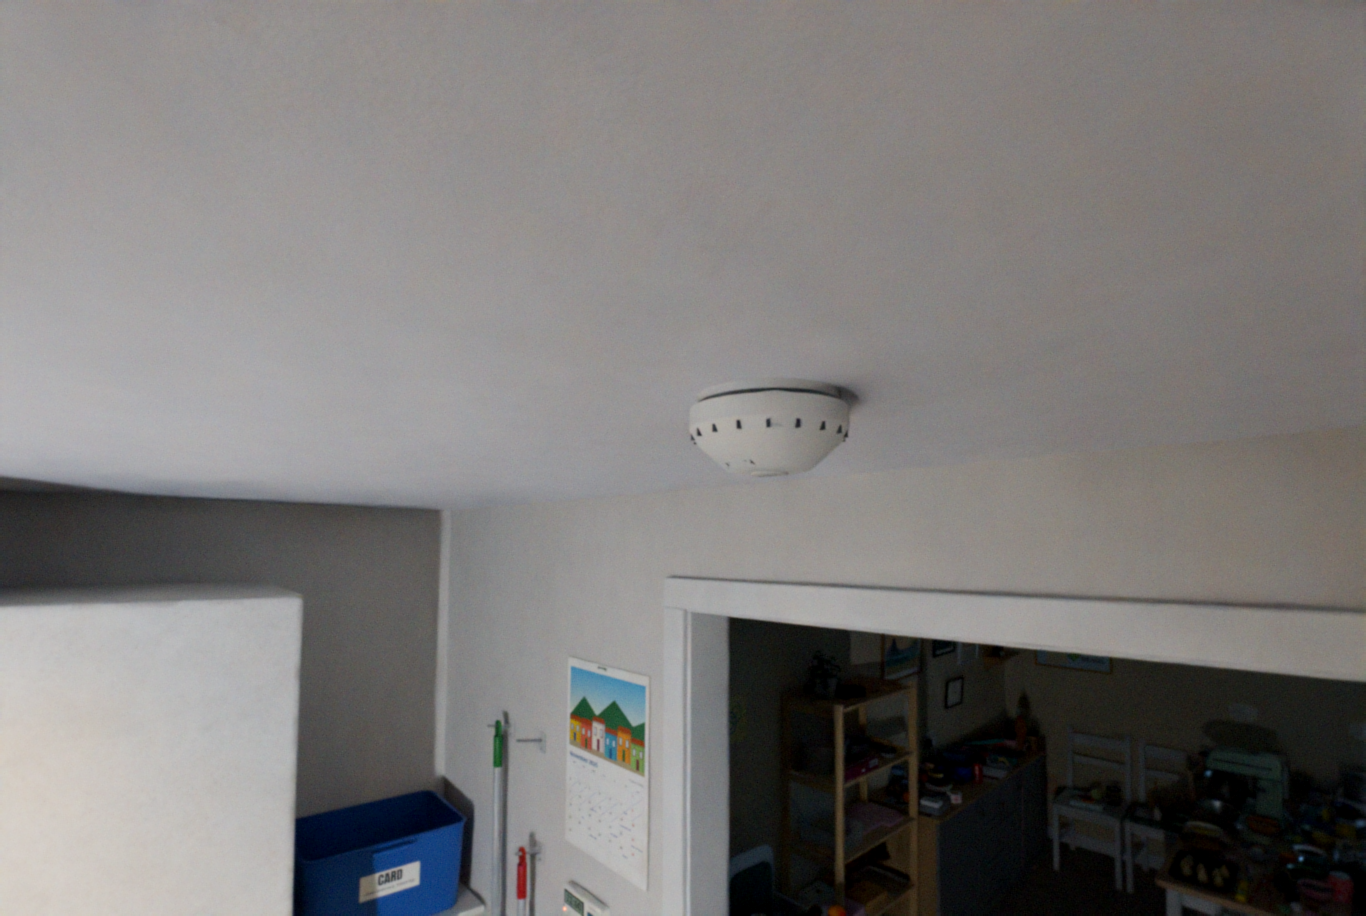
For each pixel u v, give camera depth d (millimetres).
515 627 1686
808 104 147
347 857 1501
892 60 132
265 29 122
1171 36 122
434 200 190
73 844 980
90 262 226
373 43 127
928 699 4065
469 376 396
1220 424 536
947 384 411
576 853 1403
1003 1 116
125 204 187
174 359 353
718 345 334
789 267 238
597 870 1340
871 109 148
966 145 161
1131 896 3737
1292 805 3281
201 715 1115
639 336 320
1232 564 601
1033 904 3696
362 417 525
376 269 238
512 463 832
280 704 1202
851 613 912
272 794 1177
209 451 725
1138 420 522
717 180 180
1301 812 2949
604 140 162
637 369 381
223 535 1640
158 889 1047
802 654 3225
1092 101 143
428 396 450
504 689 1710
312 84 139
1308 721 3560
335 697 1789
